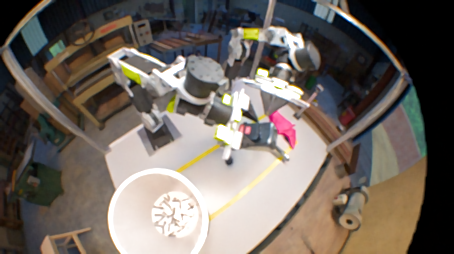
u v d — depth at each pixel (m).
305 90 2.214
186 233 0.482
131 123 1.787
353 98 1.803
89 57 1.247
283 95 0.261
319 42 2.648
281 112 0.752
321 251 0.419
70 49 0.592
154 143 0.636
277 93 0.267
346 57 1.941
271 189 0.549
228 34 3.889
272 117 0.692
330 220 0.489
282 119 0.713
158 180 0.385
